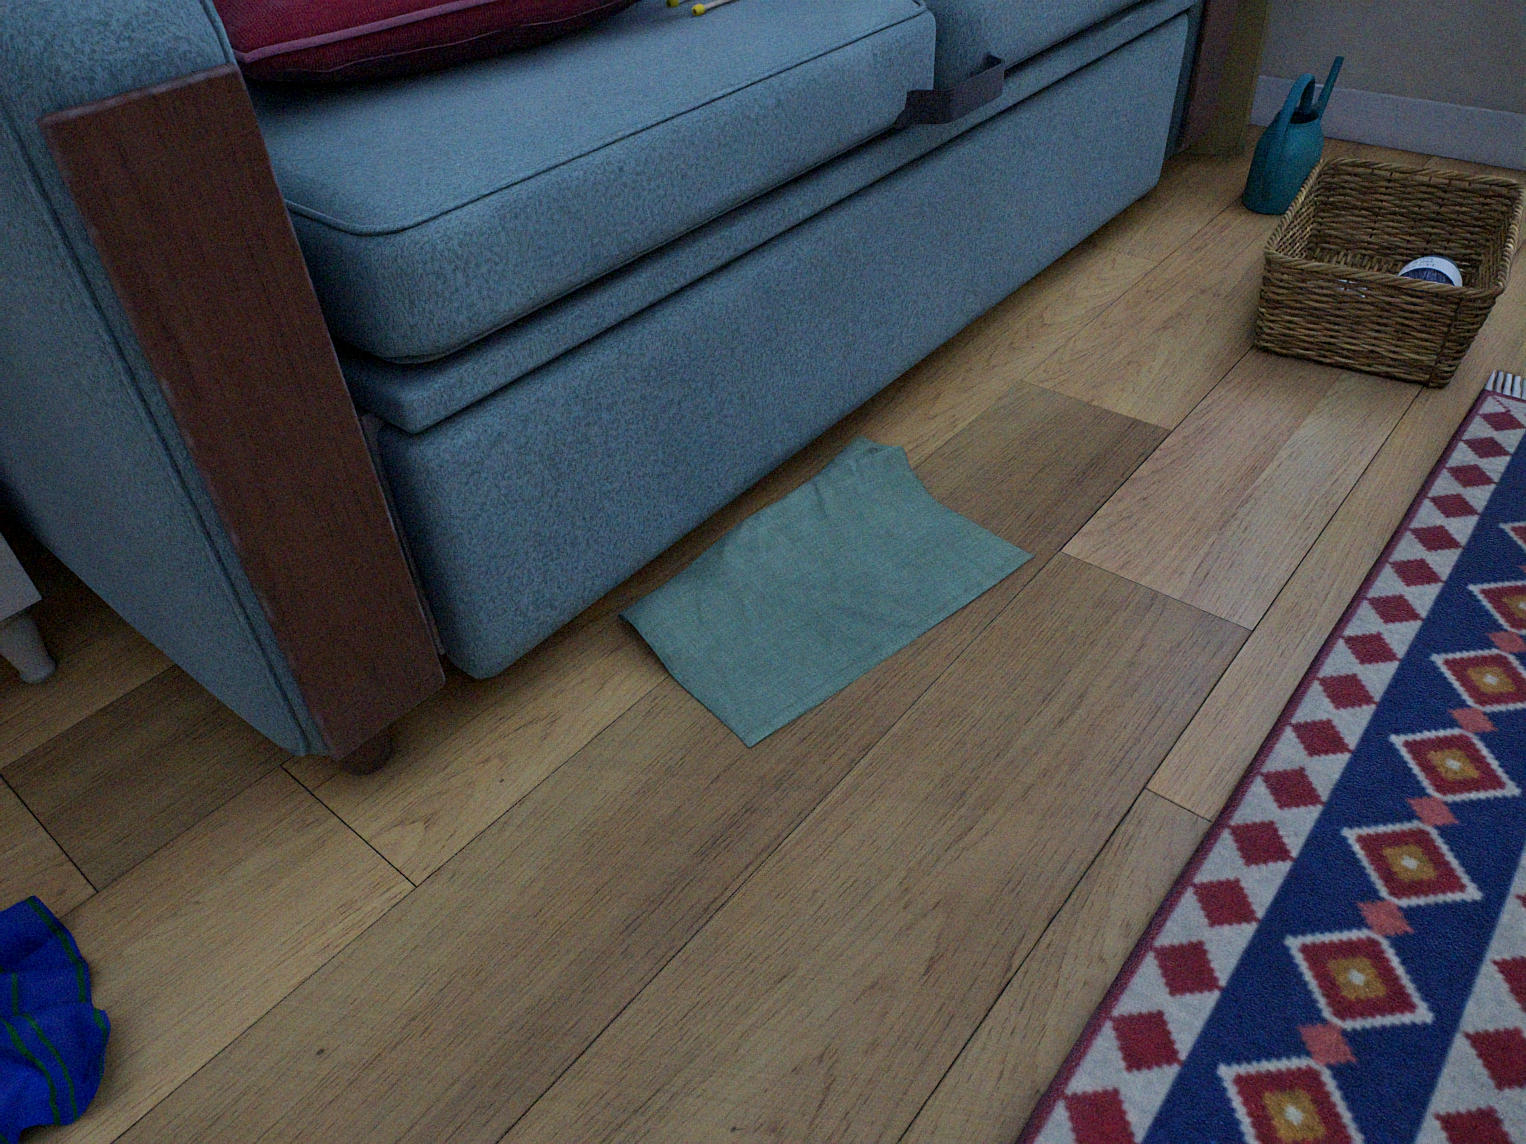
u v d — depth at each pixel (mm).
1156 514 1106
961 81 1058
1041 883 786
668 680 963
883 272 1101
